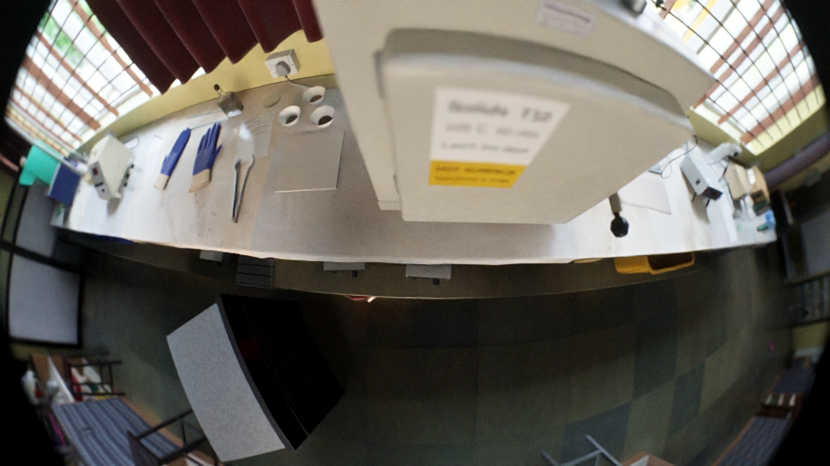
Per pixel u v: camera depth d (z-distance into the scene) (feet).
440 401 3.555
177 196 2.088
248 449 1.593
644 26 0.417
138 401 2.794
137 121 2.478
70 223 1.956
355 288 2.772
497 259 1.897
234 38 1.544
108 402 1.941
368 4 0.500
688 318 3.735
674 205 2.081
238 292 4.096
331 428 3.327
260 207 2.035
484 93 0.571
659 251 1.894
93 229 1.929
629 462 2.554
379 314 4.056
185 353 1.906
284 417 1.899
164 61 1.376
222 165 2.201
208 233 1.945
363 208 2.030
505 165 0.907
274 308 3.207
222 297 2.171
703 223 2.004
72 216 2.016
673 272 2.758
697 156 2.412
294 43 2.109
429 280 2.810
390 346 3.879
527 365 3.729
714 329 3.492
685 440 2.420
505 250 1.919
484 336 3.929
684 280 4.083
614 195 1.086
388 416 3.454
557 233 1.965
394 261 1.983
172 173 2.200
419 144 0.807
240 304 2.446
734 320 3.438
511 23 0.536
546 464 2.966
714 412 2.460
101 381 2.287
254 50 2.070
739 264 4.081
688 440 2.383
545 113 0.613
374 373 3.717
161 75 1.611
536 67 0.520
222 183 2.126
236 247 1.906
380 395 3.586
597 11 0.418
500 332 3.945
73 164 1.996
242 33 1.596
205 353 1.940
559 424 3.275
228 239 1.928
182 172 2.197
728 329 3.385
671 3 0.963
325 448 3.167
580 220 2.002
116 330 3.398
